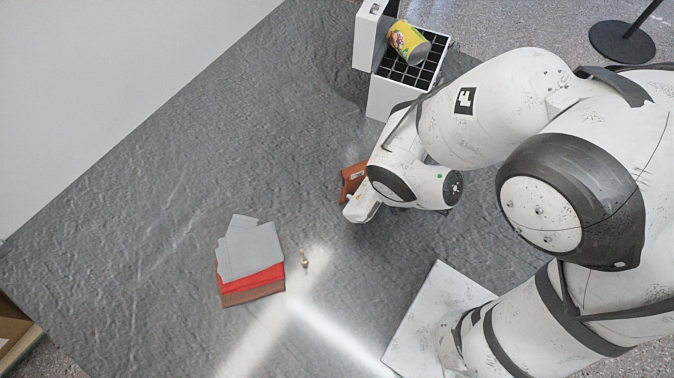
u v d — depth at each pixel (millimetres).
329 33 1318
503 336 467
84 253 933
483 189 1026
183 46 1109
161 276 907
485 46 2388
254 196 1012
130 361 818
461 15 2528
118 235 956
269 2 1336
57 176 979
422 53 985
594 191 238
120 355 824
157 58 1053
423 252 940
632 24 2300
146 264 921
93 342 836
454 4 2582
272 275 883
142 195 1011
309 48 1282
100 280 902
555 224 259
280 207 997
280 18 1354
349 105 1164
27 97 816
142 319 860
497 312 494
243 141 1097
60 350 1529
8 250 929
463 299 870
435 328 837
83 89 915
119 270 913
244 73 1225
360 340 842
